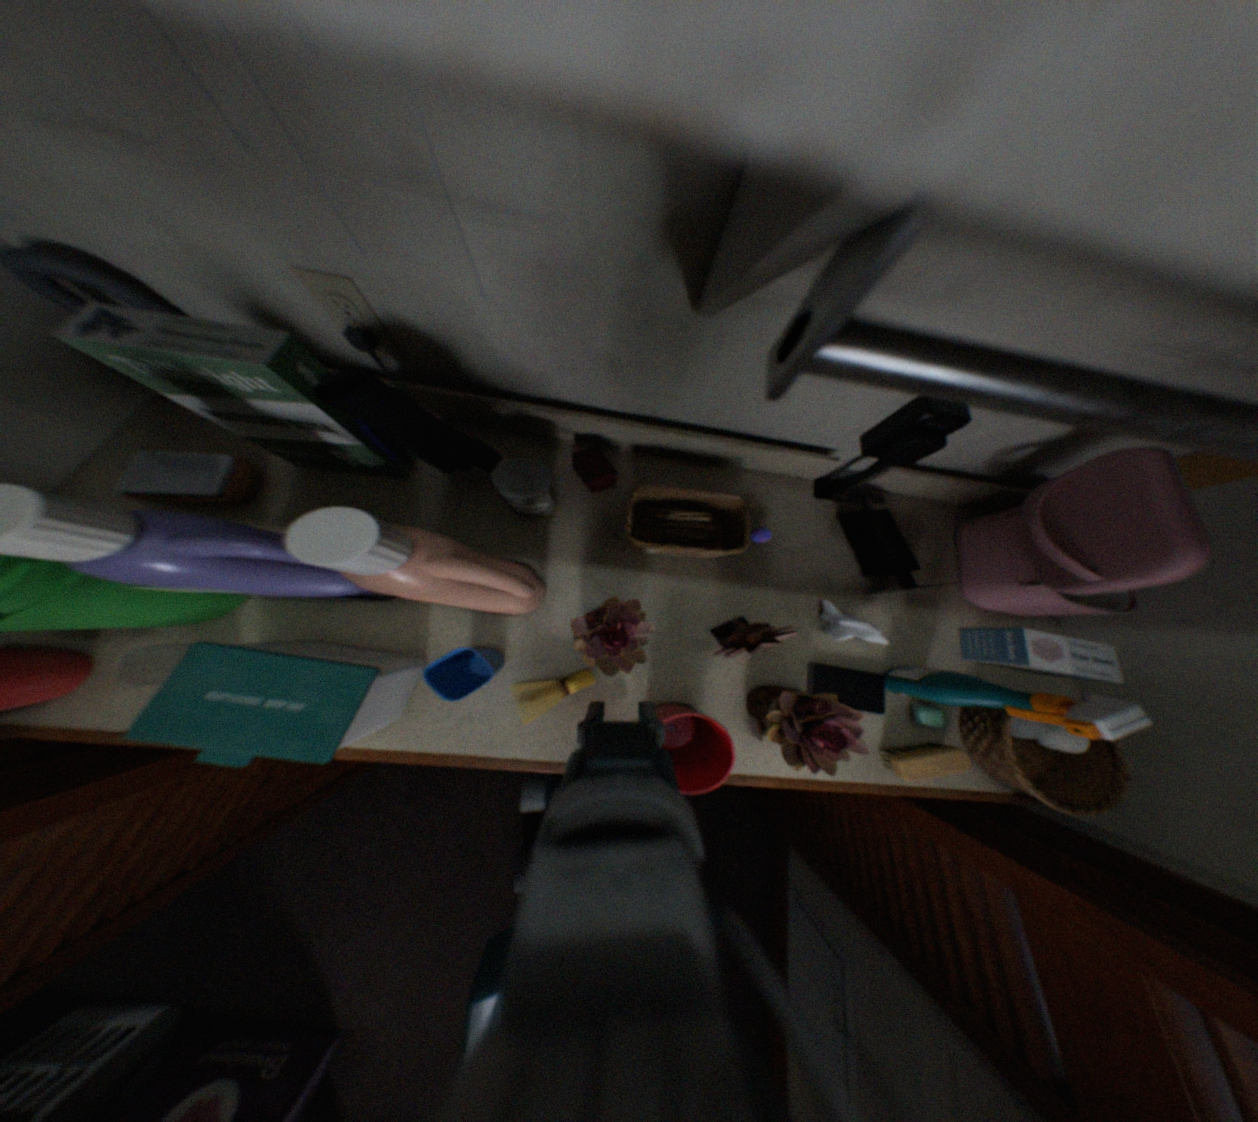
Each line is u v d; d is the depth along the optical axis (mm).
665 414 527
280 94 232
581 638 357
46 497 192
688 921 84
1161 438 147
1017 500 604
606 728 158
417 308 387
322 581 334
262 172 276
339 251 333
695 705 446
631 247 301
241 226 320
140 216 321
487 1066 58
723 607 500
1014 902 423
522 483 417
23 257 335
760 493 584
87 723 354
